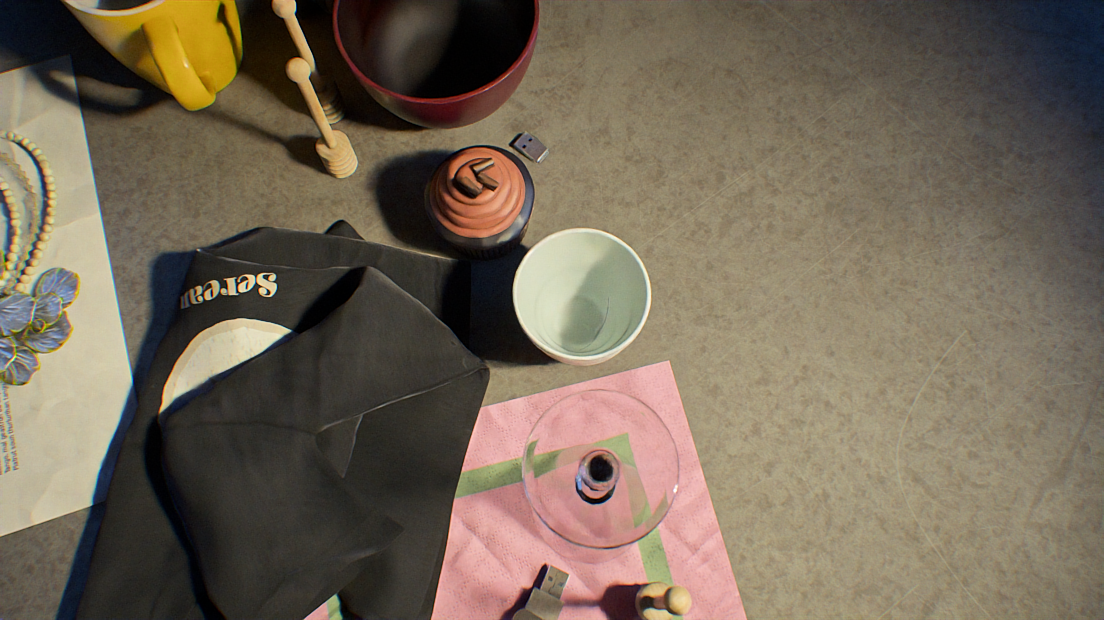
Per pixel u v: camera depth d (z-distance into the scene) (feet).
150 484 1.606
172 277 1.761
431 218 1.669
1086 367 1.690
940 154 1.836
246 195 1.817
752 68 1.904
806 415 1.665
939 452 1.641
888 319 1.723
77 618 1.515
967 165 1.827
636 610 1.555
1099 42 1.918
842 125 1.859
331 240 1.730
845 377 1.687
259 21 1.950
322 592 1.532
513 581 1.572
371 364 1.603
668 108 1.874
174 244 1.784
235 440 1.560
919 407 1.668
